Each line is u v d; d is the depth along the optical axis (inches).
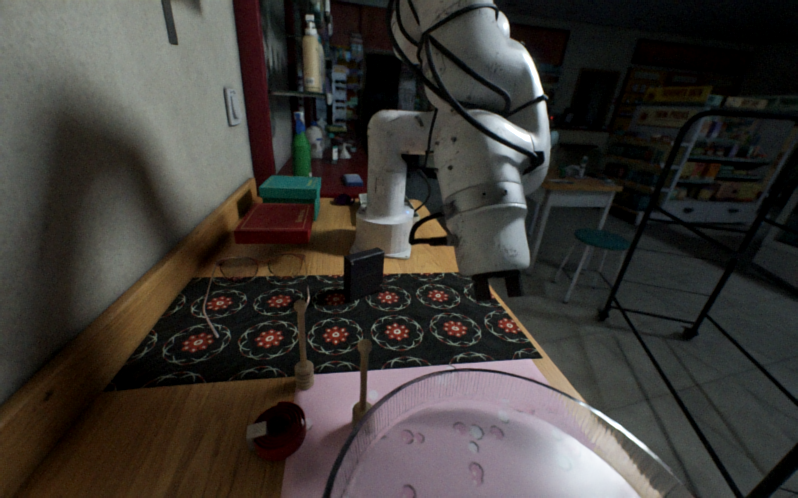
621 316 83.21
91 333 12.87
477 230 11.15
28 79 10.89
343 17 232.23
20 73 10.62
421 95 208.63
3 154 10.05
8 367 10.15
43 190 11.41
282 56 57.45
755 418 56.68
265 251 25.78
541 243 126.24
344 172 55.60
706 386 62.86
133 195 16.46
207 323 17.34
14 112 10.41
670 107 149.89
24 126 10.74
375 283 20.76
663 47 279.24
